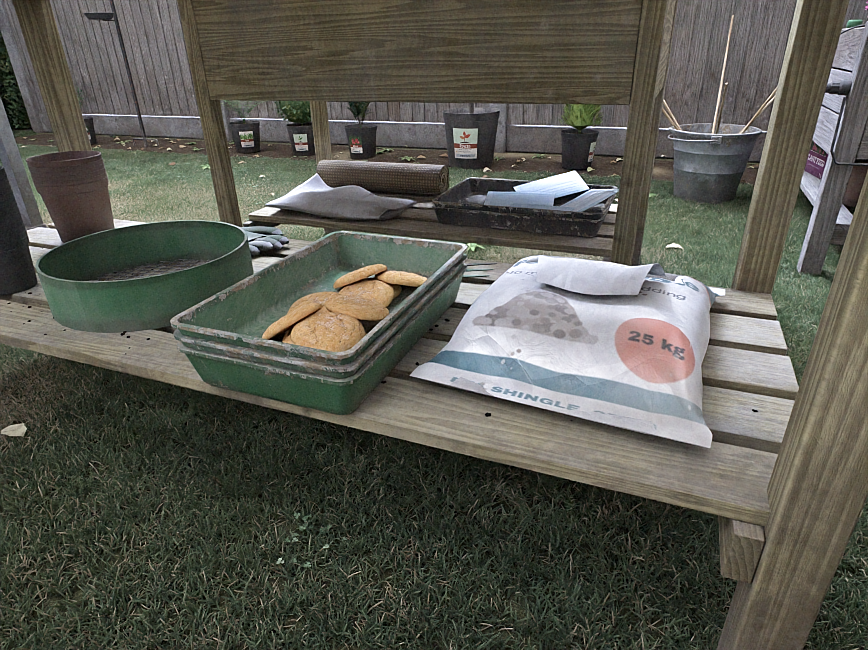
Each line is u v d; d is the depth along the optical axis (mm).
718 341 729
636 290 636
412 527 759
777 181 786
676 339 584
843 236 1512
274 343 562
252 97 1310
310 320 630
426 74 1137
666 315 615
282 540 745
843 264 380
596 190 1442
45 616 654
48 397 1073
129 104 4372
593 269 664
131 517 791
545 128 3292
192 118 4206
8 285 913
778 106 751
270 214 1529
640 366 572
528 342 618
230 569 705
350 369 548
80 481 851
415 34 1112
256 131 3603
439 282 736
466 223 1375
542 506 806
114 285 755
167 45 4018
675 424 537
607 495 804
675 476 501
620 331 598
